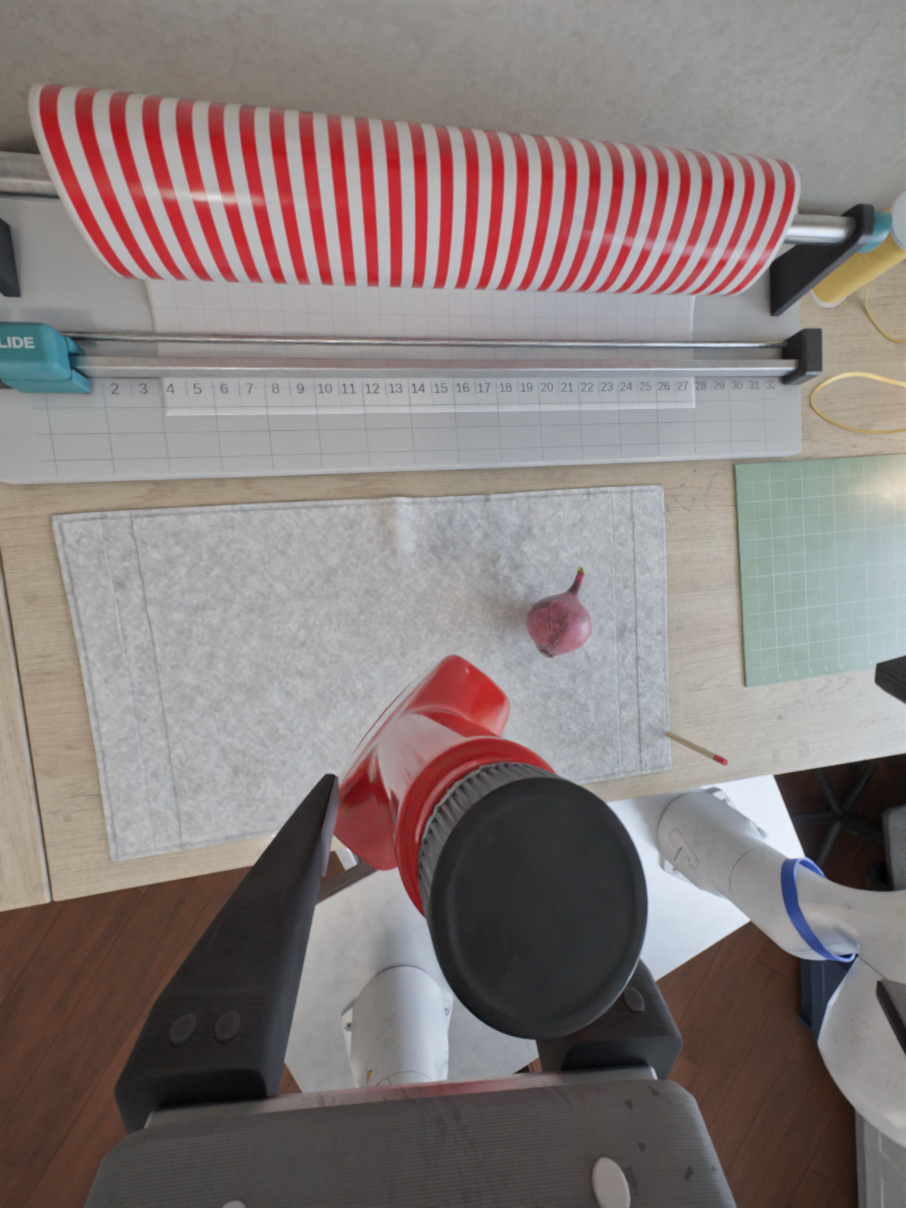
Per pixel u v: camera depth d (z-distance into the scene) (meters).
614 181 0.347
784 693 0.582
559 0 0.346
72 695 0.439
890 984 0.087
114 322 0.408
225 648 0.458
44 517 0.426
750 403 0.524
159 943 1.319
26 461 0.402
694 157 0.362
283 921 0.101
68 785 0.443
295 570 0.466
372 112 0.412
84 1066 1.303
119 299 0.408
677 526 0.542
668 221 0.367
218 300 0.419
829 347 0.563
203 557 0.450
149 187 0.303
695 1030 1.661
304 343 0.429
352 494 0.474
